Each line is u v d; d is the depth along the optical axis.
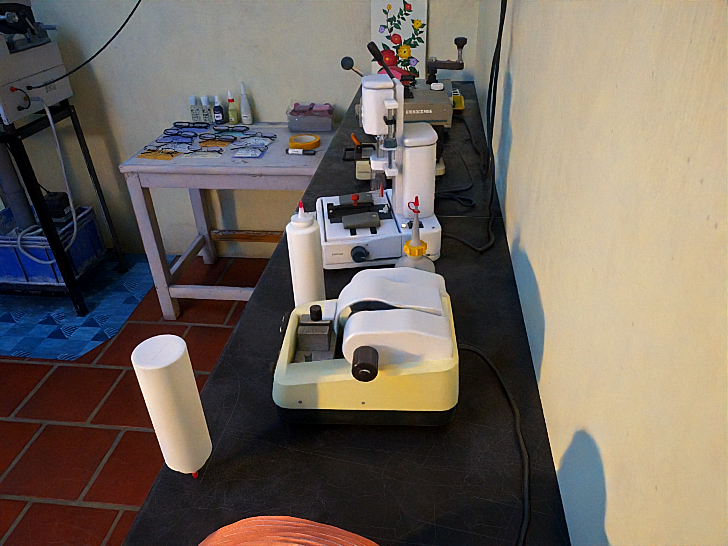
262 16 2.030
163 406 0.497
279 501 0.558
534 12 0.810
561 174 0.601
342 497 0.559
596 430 0.447
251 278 2.437
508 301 0.841
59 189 2.535
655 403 0.335
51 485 1.541
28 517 1.458
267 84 2.160
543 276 0.676
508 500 0.550
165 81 2.205
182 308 2.257
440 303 0.611
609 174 0.438
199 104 2.238
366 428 0.636
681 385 0.302
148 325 2.165
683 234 0.306
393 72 1.685
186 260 2.309
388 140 0.855
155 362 0.480
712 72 0.281
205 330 2.126
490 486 0.564
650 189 0.355
